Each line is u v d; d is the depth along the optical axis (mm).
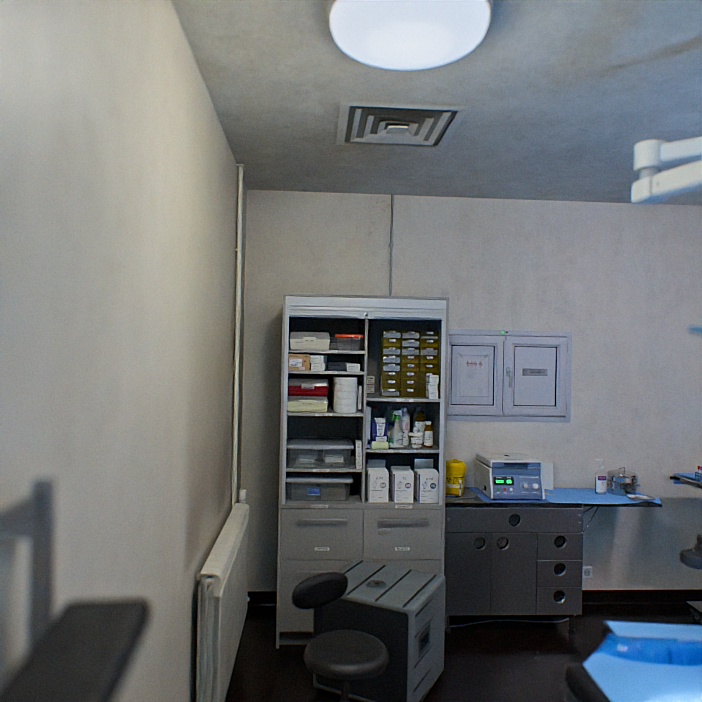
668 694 1971
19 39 1005
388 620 3103
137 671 1788
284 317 3784
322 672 2536
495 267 4517
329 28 2187
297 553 3786
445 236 4494
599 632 4084
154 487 1943
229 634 2926
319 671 2545
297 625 3785
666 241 4598
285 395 3783
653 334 4590
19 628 1046
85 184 1307
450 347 4469
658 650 2180
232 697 3236
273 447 4414
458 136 3247
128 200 1611
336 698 3245
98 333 1404
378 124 3077
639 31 2166
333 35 2120
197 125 2531
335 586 2867
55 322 1168
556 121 3012
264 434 4410
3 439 978
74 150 1243
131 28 1608
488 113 2929
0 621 980
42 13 1087
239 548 3283
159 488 2008
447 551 3985
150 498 1896
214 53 2389
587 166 3715
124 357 1604
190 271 2446
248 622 4130
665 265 4597
